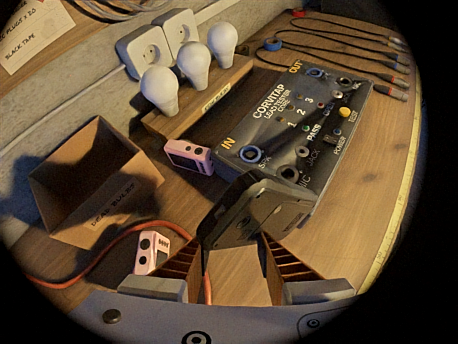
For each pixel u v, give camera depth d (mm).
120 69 366
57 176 350
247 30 630
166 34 372
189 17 393
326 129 284
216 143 394
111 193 280
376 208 256
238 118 424
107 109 396
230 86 460
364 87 320
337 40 532
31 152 316
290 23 653
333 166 247
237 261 258
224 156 292
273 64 517
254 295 228
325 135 271
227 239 121
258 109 338
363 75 429
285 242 260
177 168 375
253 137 303
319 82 350
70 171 367
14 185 310
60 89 313
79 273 283
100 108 384
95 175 401
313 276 84
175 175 366
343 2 650
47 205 286
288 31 624
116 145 425
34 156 322
